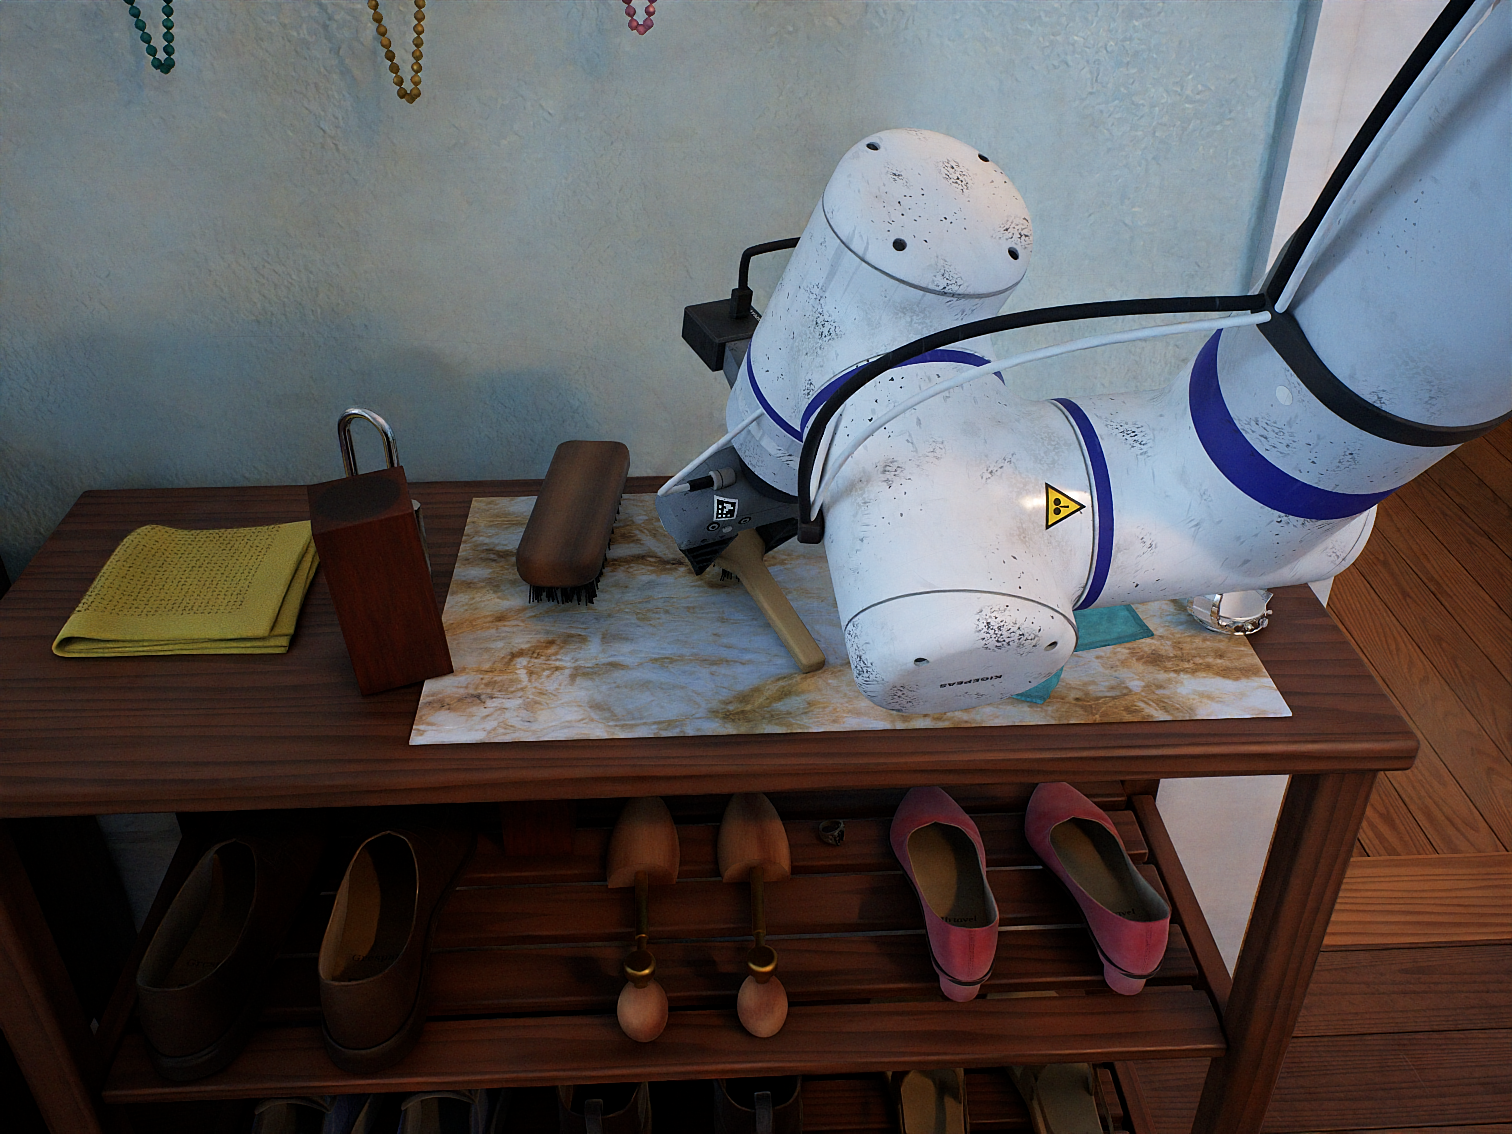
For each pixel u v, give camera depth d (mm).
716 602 870
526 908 1041
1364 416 469
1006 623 543
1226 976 1002
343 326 988
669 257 971
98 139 908
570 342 1003
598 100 909
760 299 992
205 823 1138
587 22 882
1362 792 791
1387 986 1384
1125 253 986
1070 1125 1152
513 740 756
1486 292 401
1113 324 1016
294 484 1057
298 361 1001
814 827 1115
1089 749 751
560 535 856
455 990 974
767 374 679
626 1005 919
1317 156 932
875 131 930
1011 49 904
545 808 1061
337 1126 1109
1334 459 500
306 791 736
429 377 1013
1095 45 906
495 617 856
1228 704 780
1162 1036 939
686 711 776
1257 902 881
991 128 932
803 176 944
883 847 1096
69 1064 868
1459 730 1730
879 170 596
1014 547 560
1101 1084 1205
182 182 926
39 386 1002
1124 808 1180
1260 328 484
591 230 958
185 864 1101
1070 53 908
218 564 896
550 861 1083
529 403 1029
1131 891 1022
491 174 933
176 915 963
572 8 877
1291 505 538
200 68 886
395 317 986
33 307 969
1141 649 826
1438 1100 1270
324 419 1028
